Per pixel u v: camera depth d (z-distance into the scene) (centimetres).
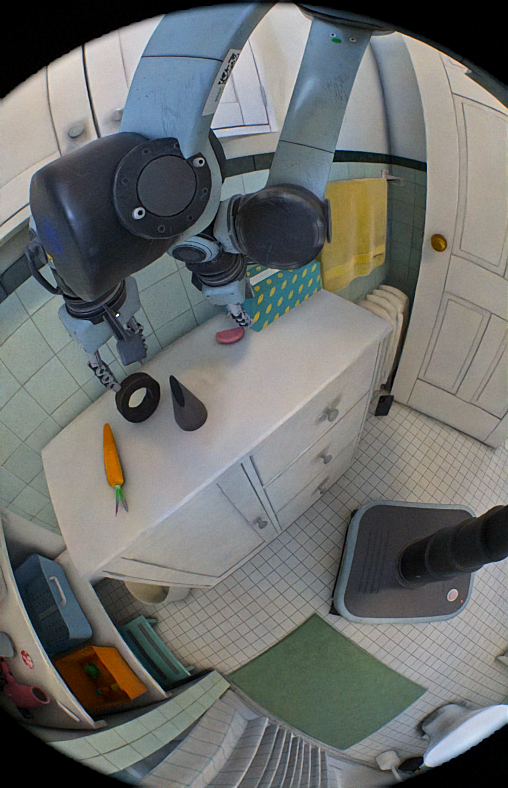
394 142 62.4
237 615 92.3
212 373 55.9
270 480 62.9
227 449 45.3
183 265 56.2
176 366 59.0
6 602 29.4
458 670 49.1
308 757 24.5
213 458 44.7
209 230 23.4
